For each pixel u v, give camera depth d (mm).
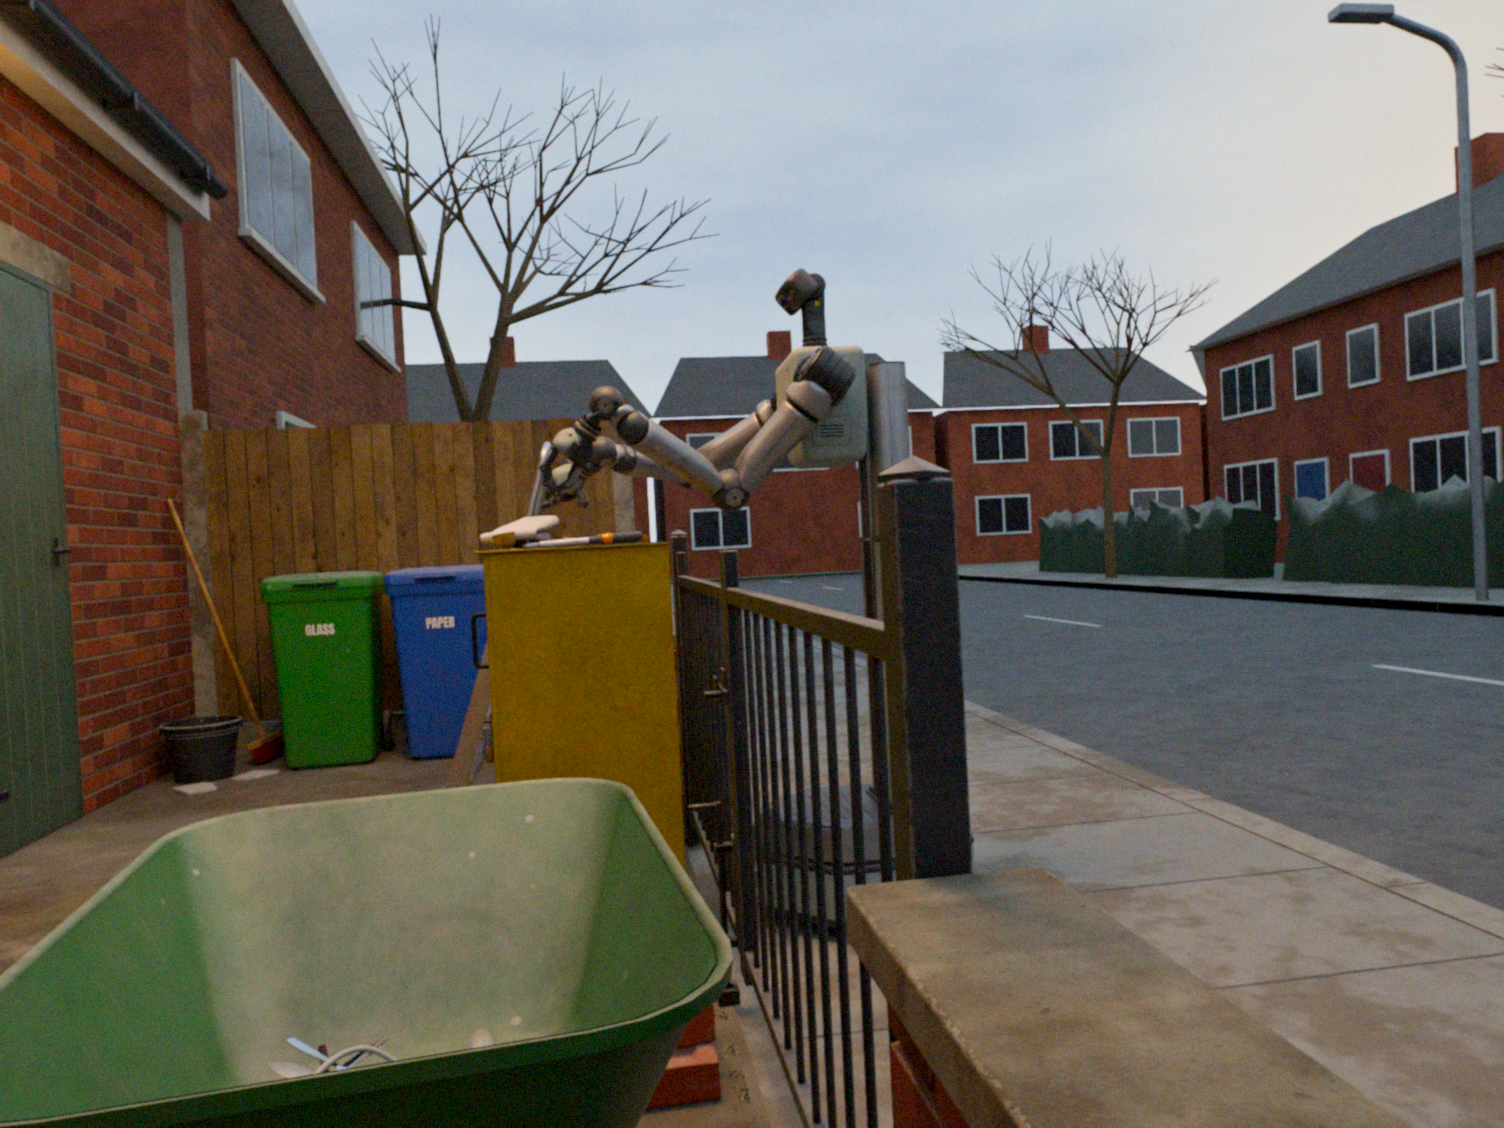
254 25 7791
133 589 4571
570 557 2356
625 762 2378
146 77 6522
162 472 4946
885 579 839
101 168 4481
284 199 8350
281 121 8402
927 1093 729
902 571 806
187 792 4341
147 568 4725
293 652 4685
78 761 4020
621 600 2374
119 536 4465
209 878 1347
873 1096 1087
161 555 4885
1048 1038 539
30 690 3715
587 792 1531
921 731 810
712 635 2371
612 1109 812
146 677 4653
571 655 2358
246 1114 702
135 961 1100
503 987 1326
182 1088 1066
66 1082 889
